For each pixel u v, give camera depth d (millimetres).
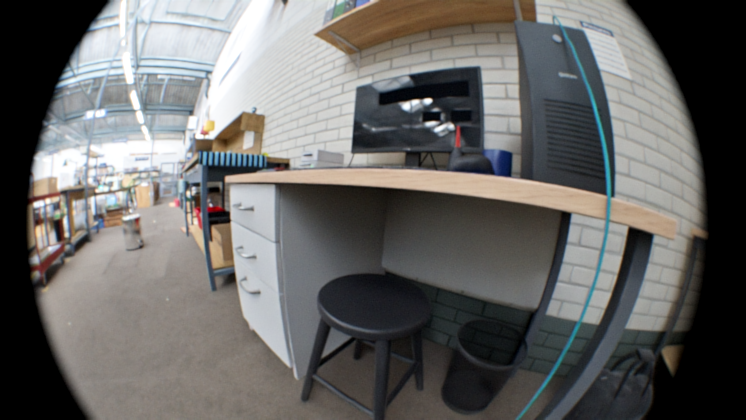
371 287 566
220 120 2878
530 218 583
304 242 605
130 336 459
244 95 2102
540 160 255
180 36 2274
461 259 756
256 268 634
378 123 768
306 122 1328
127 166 6580
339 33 810
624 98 244
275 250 530
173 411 284
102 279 670
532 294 588
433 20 639
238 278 795
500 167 412
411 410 536
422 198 831
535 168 262
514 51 528
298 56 1357
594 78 144
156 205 4980
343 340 841
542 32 179
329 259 702
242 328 869
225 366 602
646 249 92
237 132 2173
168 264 1323
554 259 527
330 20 737
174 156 9395
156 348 505
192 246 1871
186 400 362
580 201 138
